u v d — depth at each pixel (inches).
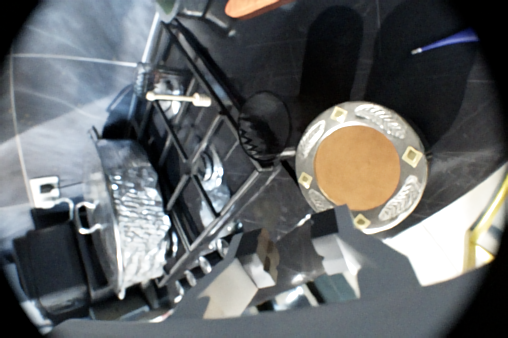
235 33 14.10
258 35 12.81
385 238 9.17
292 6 11.00
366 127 7.86
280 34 11.74
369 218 5.75
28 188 27.37
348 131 7.96
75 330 2.82
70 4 15.44
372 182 8.24
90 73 21.05
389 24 8.08
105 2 16.89
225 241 14.76
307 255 12.11
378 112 5.29
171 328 2.21
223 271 3.21
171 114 20.34
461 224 31.51
